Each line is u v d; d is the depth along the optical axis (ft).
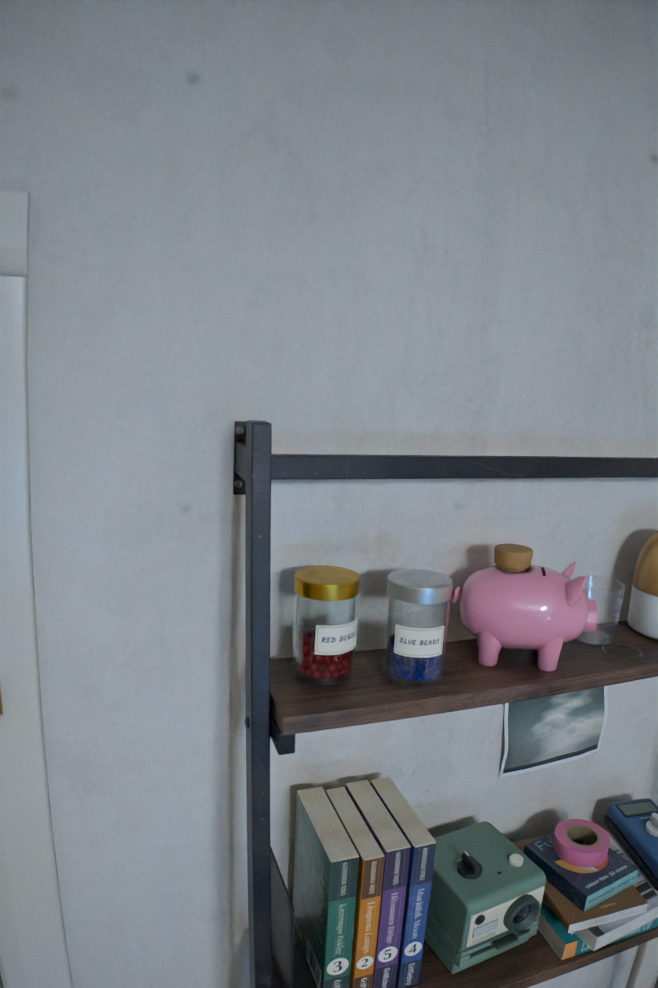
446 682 1.912
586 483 2.385
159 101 1.703
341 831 1.922
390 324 2.031
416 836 1.911
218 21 1.710
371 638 2.202
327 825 1.947
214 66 1.731
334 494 2.069
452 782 2.428
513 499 2.290
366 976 1.902
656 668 2.090
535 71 2.041
